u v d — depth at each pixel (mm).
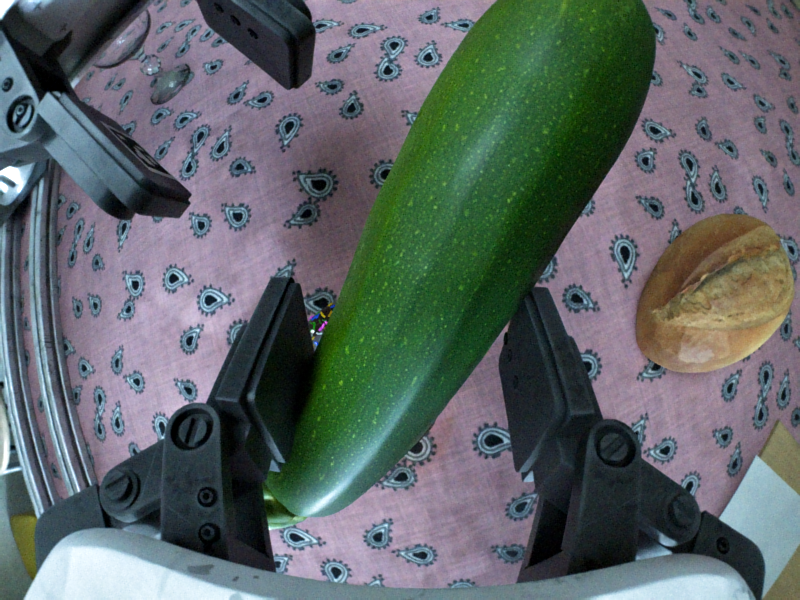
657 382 210
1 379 956
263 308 78
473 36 66
